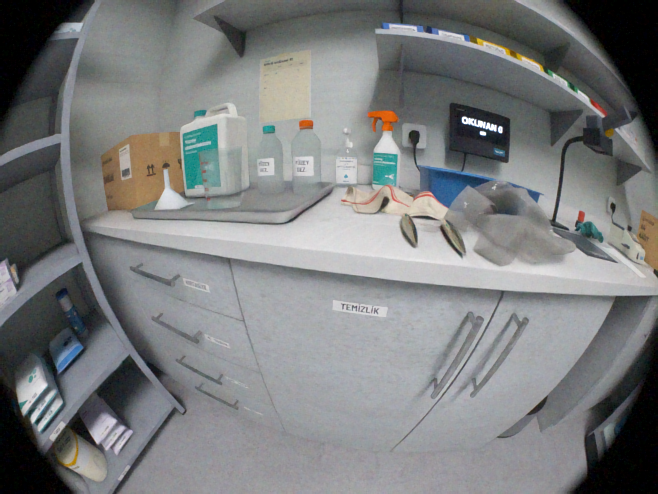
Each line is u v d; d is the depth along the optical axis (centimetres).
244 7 39.0
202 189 56.1
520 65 24.0
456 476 41.1
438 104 57.0
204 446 57.2
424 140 62.2
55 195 35.7
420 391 33.9
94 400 36.8
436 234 29.2
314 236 28.1
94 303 62.0
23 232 21.8
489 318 24.2
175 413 68.3
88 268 36.1
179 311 43.5
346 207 42.5
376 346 31.2
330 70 61.1
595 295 15.8
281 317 33.6
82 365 33.7
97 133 50.6
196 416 70.3
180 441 55.6
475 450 49.3
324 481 49.8
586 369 30.0
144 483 27.5
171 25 55.5
